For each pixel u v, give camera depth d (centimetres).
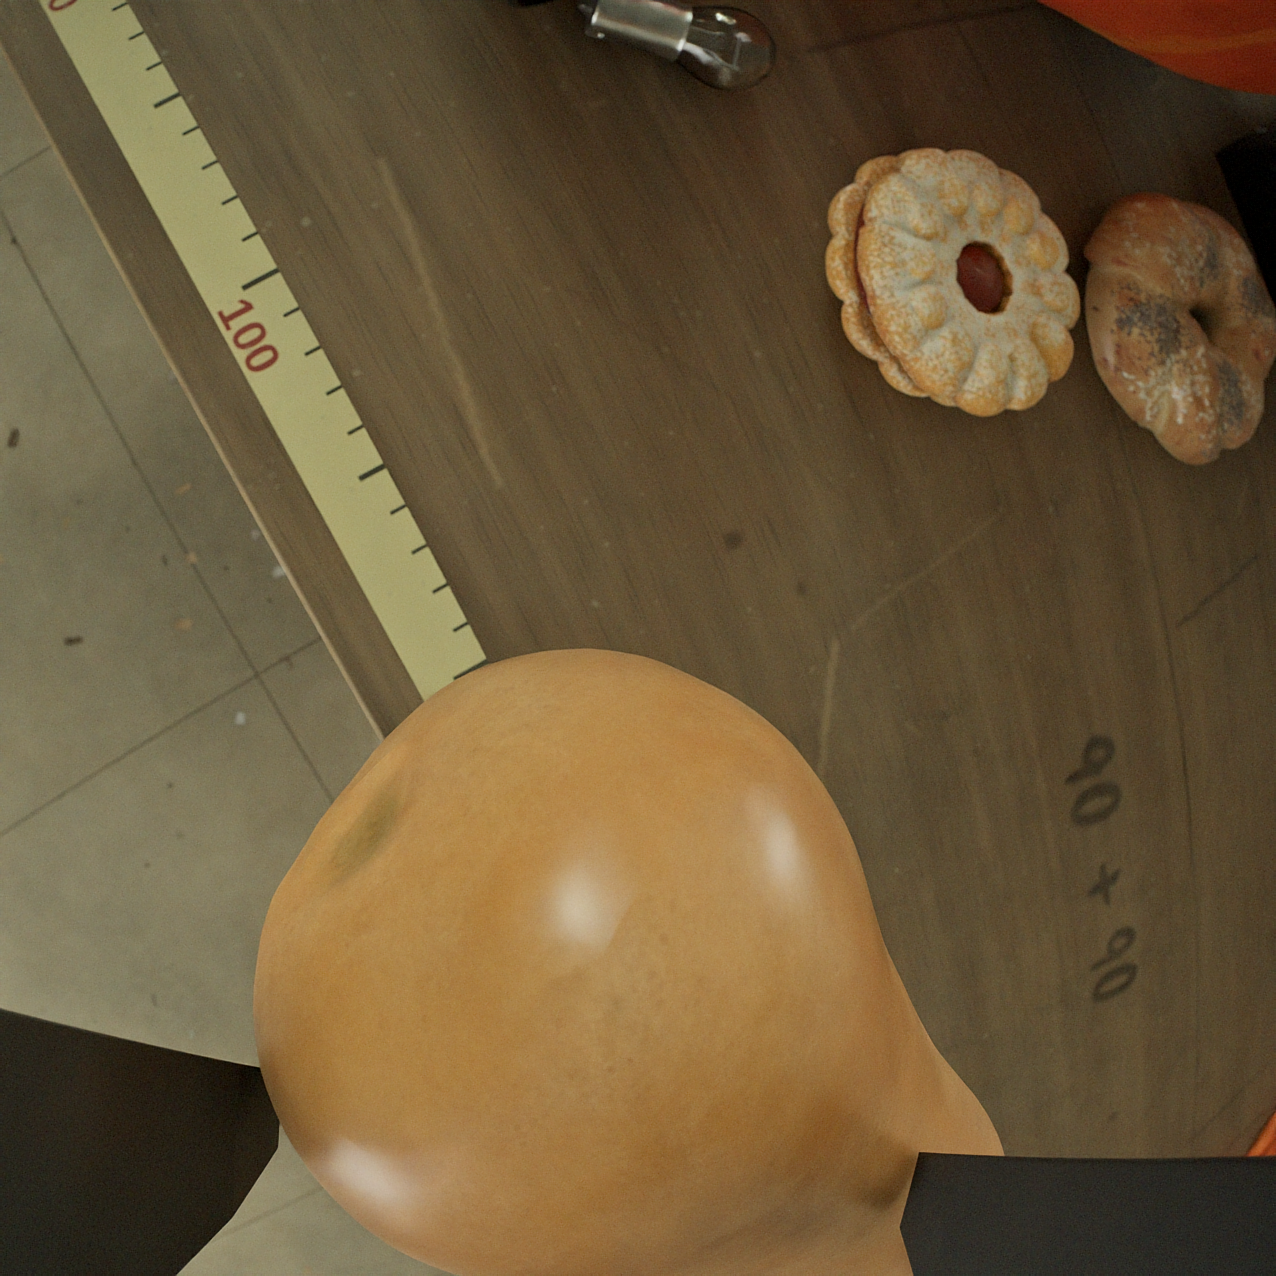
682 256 21.0
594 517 22.6
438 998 8.1
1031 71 20.6
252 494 20.9
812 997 8.1
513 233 20.1
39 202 81.4
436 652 22.8
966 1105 12.0
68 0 16.1
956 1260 8.6
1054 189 21.9
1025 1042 31.4
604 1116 7.5
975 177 18.6
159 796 103.4
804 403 22.7
